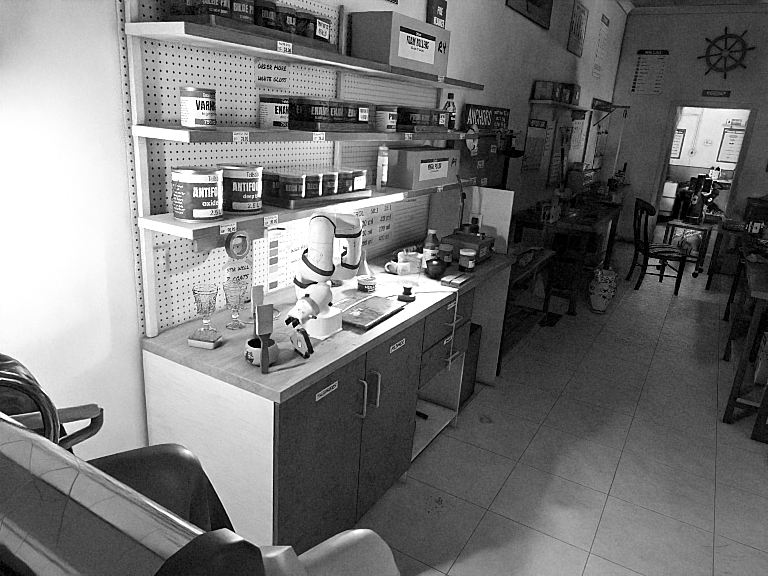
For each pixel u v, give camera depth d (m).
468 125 3.793
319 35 1.972
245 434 1.724
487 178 4.423
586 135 7.373
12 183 1.451
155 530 0.100
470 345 3.314
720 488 2.797
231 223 1.762
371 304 2.322
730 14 7.427
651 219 8.467
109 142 1.657
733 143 10.749
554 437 3.149
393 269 2.833
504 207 3.379
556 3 5.080
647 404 3.603
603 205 6.277
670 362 4.288
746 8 7.301
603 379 3.918
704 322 5.256
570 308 5.199
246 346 1.746
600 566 2.246
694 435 3.272
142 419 1.981
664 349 4.535
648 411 3.514
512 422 3.275
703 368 4.220
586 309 5.392
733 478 2.887
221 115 1.994
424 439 2.841
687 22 7.687
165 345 1.850
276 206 2.101
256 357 1.723
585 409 3.485
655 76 8.023
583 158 7.425
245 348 1.747
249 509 1.800
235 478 1.800
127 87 1.663
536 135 5.371
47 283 1.585
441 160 3.062
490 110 4.083
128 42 1.622
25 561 0.101
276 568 0.274
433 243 2.850
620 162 8.517
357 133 2.263
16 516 0.106
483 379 3.721
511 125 4.720
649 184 8.383
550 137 5.834
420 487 2.646
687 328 5.062
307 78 2.350
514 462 2.892
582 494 2.678
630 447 3.103
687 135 11.106
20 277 1.518
